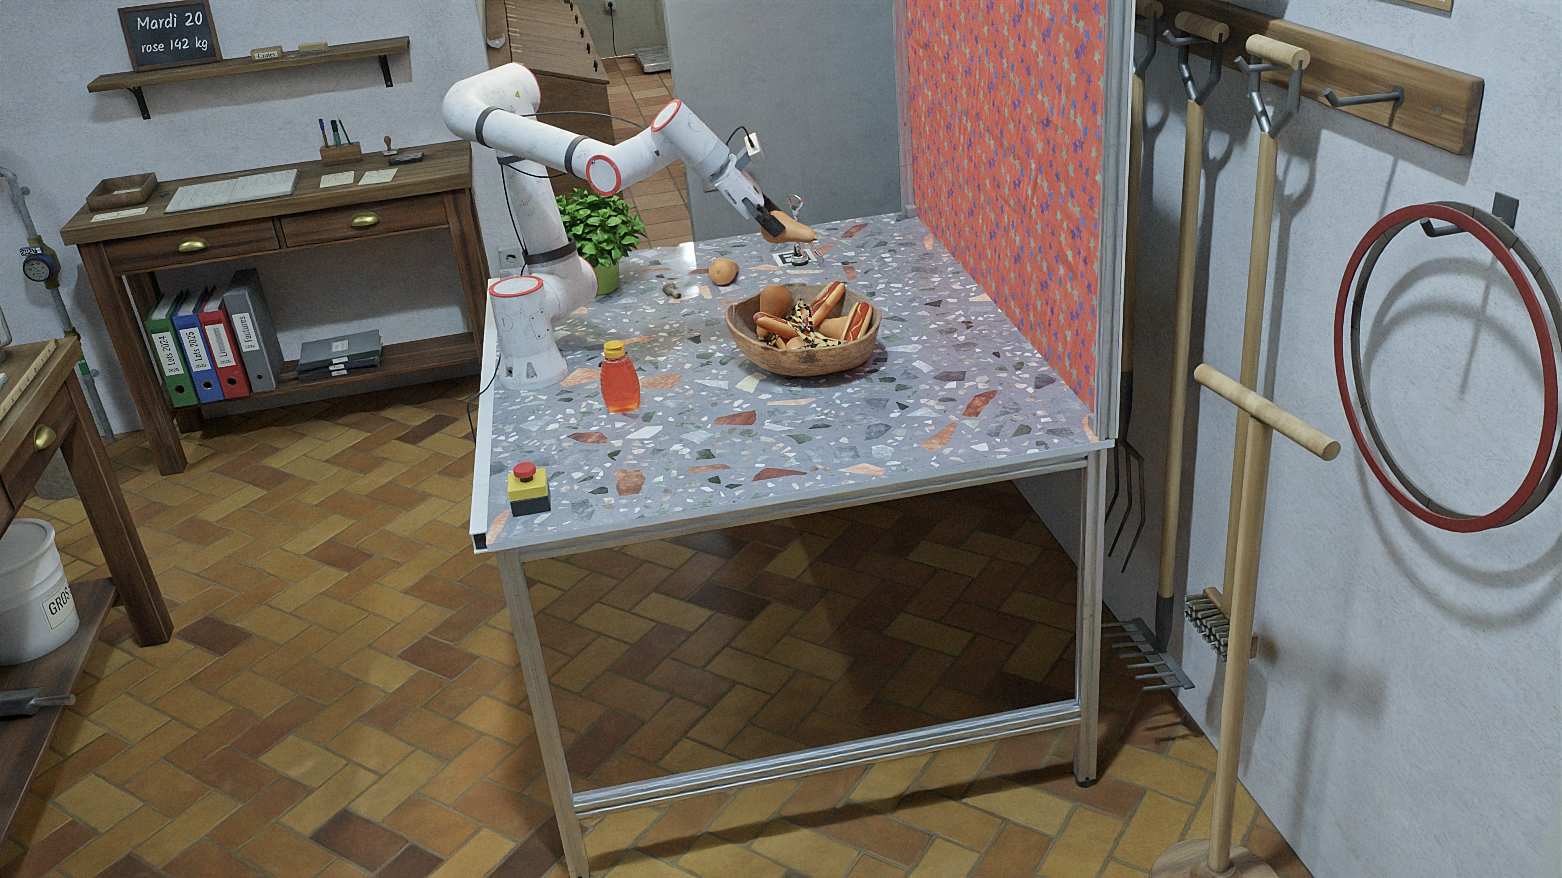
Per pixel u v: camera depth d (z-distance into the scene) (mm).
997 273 2896
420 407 4762
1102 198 2153
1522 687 1813
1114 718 2943
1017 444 2366
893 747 2614
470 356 4576
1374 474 1946
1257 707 2604
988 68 2727
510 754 3026
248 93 4364
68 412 3170
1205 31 2175
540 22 7098
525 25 6910
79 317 4585
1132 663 3107
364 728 3158
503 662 3342
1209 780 2749
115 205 4176
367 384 4910
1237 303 2399
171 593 3785
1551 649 1743
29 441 2924
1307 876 2501
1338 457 2161
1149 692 3010
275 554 3927
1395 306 1941
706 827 2762
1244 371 2258
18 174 4335
